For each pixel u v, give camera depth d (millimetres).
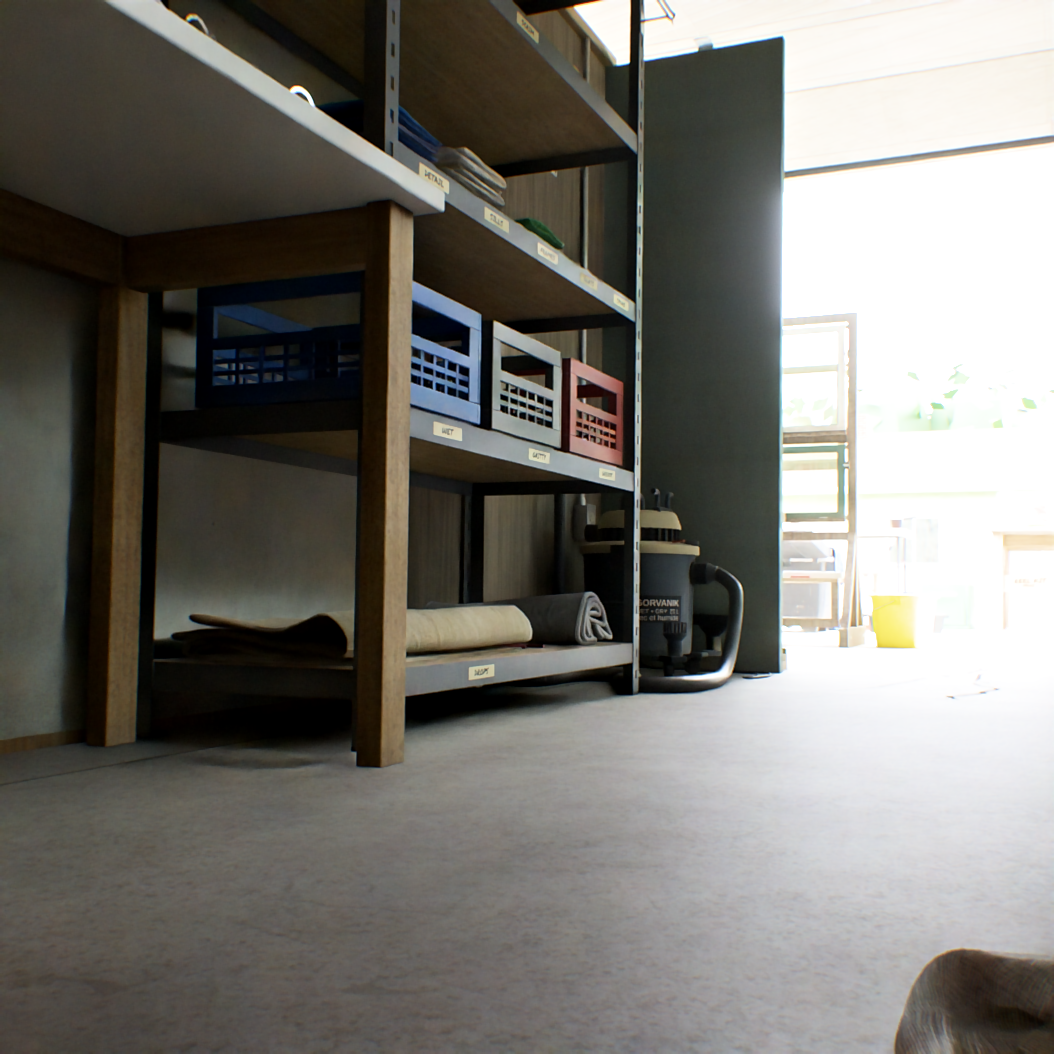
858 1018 697
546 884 999
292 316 2393
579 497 3761
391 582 1664
